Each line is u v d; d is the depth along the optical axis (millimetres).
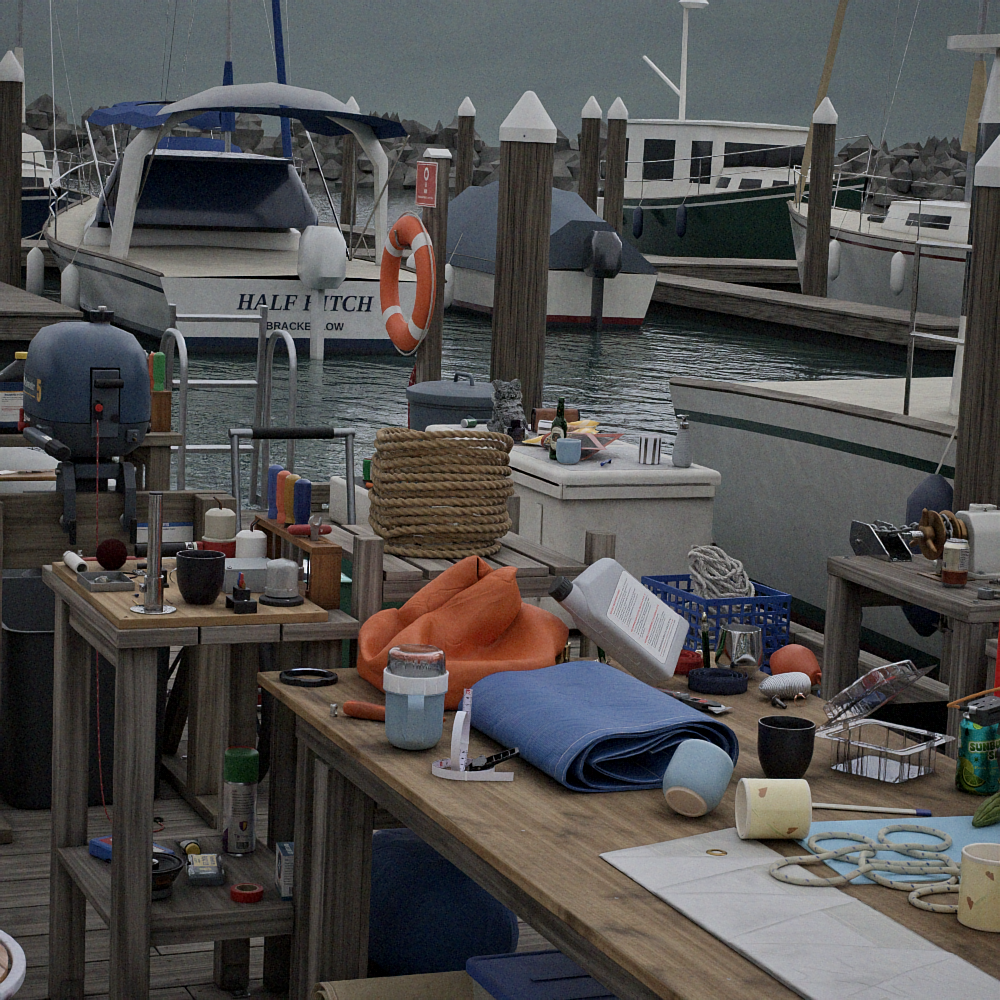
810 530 10355
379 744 3681
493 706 3719
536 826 3278
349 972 4017
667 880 3055
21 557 5857
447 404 9586
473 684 3913
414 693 3619
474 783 3483
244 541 4459
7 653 5922
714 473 8418
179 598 4245
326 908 3982
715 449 11056
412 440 4595
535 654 3980
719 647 4242
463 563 4044
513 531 4841
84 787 4612
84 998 4709
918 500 8656
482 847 3183
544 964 3722
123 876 4143
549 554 4511
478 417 9615
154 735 4125
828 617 6573
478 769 3531
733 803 3440
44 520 5865
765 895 2998
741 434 10696
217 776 6046
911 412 9727
